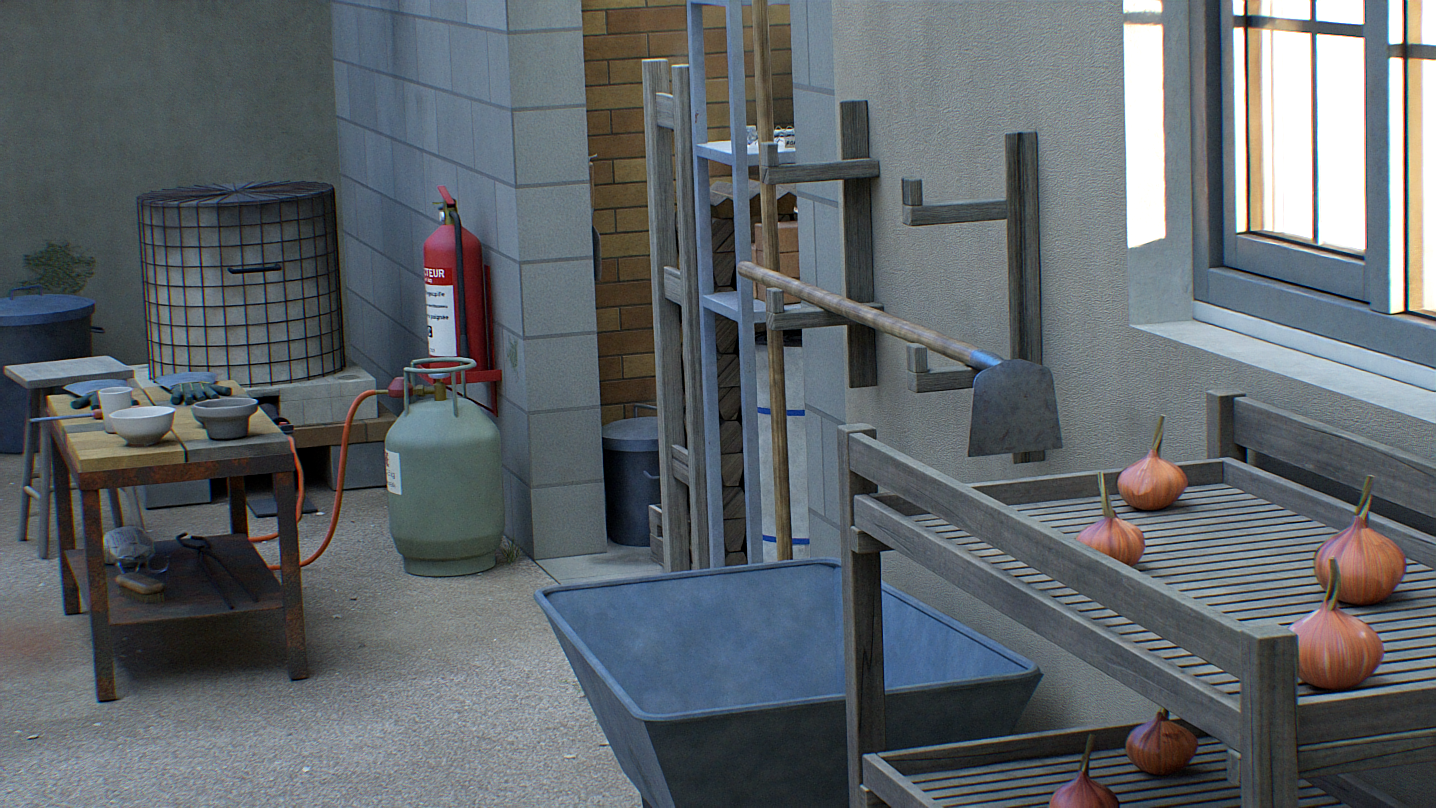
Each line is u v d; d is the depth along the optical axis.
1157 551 3.531
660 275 7.625
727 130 8.515
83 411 7.473
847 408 5.531
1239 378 3.973
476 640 7.380
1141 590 2.944
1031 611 3.230
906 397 5.220
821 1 5.468
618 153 8.436
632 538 8.300
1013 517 3.254
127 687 7.072
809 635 5.288
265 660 7.269
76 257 10.474
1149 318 4.304
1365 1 3.798
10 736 6.696
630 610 5.250
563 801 6.075
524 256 8.045
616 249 8.477
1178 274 4.306
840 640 5.273
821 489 5.721
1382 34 3.724
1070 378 4.519
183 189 9.509
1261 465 3.933
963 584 3.422
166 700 6.946
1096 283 4.394
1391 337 3.771
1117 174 4.289
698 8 7.192
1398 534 3.462
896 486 3.605
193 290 9.172
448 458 7.968
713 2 7.000
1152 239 4.286
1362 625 2.912
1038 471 4.672
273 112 10.590
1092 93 4.347
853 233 5.304
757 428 7.057
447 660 7.202
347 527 8.722
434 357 8.396
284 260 9.193
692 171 7.325
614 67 8.395
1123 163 4.266
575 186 8.055
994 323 4.794
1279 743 2.724
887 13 5.140
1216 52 4.213
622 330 8.518
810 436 5.757
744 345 7.017
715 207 7.361
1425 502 3.449
